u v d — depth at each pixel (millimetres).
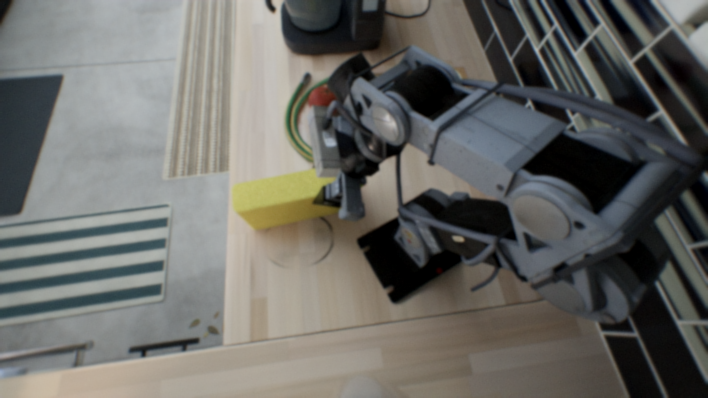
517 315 491
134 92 1790
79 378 435
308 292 494
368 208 558
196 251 1422
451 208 358
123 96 1775
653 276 197
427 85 260
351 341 467
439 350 466
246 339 463
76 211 1481
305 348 461
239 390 436
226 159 1623
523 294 505
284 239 529
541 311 495
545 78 542
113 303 1309
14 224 1435
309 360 454
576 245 180
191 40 1973
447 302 495
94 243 1412
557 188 176
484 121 228
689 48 330
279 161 592
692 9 80
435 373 453
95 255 1389
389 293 489
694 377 358
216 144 1659
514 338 477
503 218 287
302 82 656
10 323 1264
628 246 155
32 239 1409
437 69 266
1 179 1523
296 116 624
